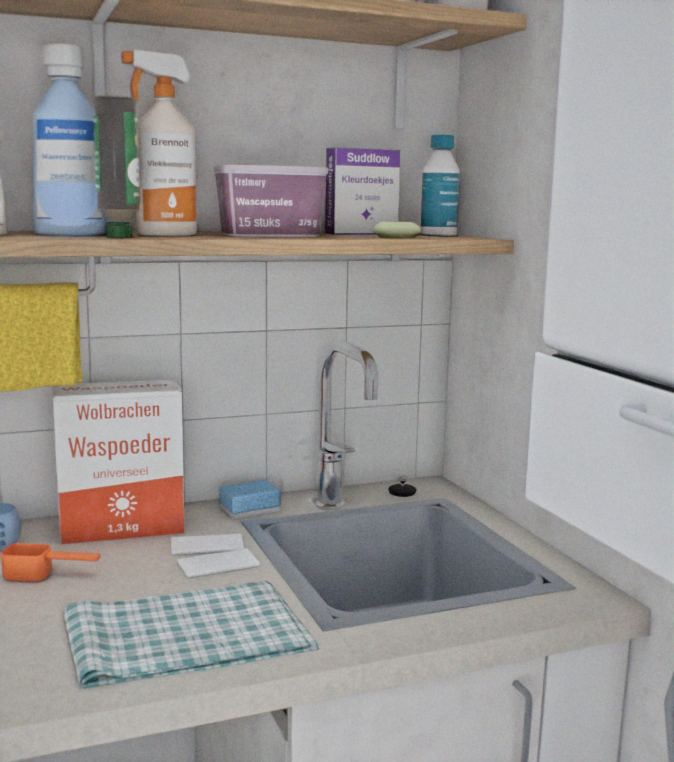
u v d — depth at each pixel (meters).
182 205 1.305
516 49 1.418
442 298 1.669
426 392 1.698
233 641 1.076
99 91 1.369
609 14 0.704
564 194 0.775
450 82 1.592
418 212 1.622
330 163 1.455
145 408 1.365
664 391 0.672
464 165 1.598
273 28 1.392
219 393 1.548
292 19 1.315
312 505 1.569
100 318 1.447
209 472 1.571
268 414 1.589
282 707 1.014
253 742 1.244
